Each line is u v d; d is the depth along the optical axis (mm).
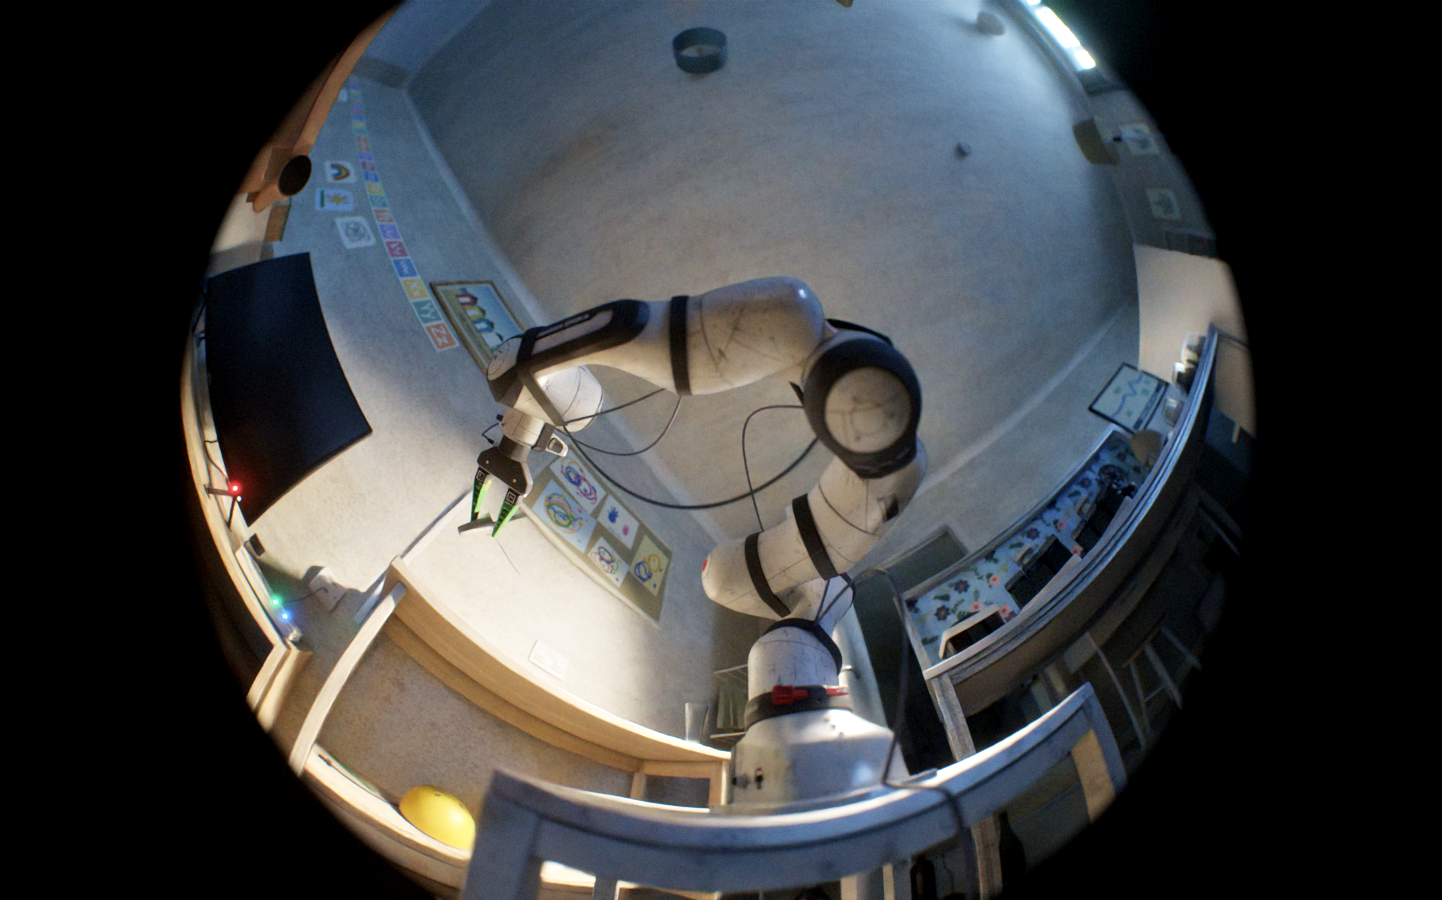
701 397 2003
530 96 1059
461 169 1270
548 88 1047
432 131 1003
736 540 440
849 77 999
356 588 353
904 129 1141
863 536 314
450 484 816
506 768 376
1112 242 930
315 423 277
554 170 1383
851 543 321
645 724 872
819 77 1035
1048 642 380
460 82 786
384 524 526
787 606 395
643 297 1758
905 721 2278
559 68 959
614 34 835
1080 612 339
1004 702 1547
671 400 2020
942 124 1046
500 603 761
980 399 1883
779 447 2121
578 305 1780
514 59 807
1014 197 1171
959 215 1358
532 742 508
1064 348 1594
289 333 198
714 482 2256
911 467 279
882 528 309
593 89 1104
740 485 2257
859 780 109
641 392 2006
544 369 315
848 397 215
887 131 1174
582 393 408
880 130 1180
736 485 2258
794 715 210
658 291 1742
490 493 960
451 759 275
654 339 291
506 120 1133
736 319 272
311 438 260
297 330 224
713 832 59
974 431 1992
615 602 1204
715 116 1244
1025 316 1565
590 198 1489
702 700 1198
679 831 58
